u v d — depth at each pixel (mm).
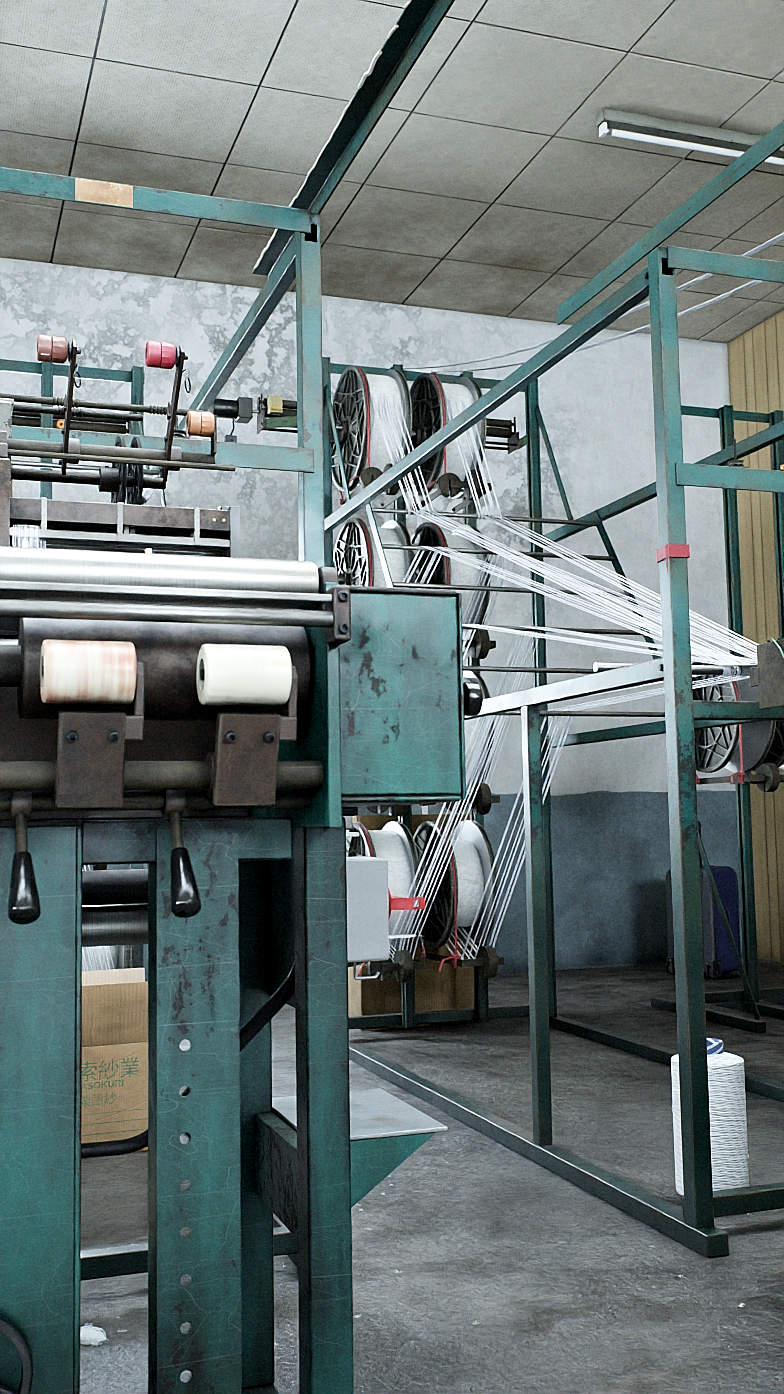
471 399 4848
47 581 1055
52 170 5443
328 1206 1435
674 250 2590
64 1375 1087
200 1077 1162
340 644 1138
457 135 5215
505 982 6363
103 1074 3187
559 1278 2271
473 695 1201
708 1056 2675
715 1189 2618
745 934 5312
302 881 1470
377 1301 2178
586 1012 5344
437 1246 2452
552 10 4422
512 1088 3870
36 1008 1108
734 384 7504
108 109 4981
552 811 6927
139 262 6344
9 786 1040
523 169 5510
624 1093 3773
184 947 1168
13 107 4958
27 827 1121
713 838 7229
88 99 4910
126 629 1110
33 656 1073
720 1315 2091
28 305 6287
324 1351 1418
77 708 1100
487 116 5078
